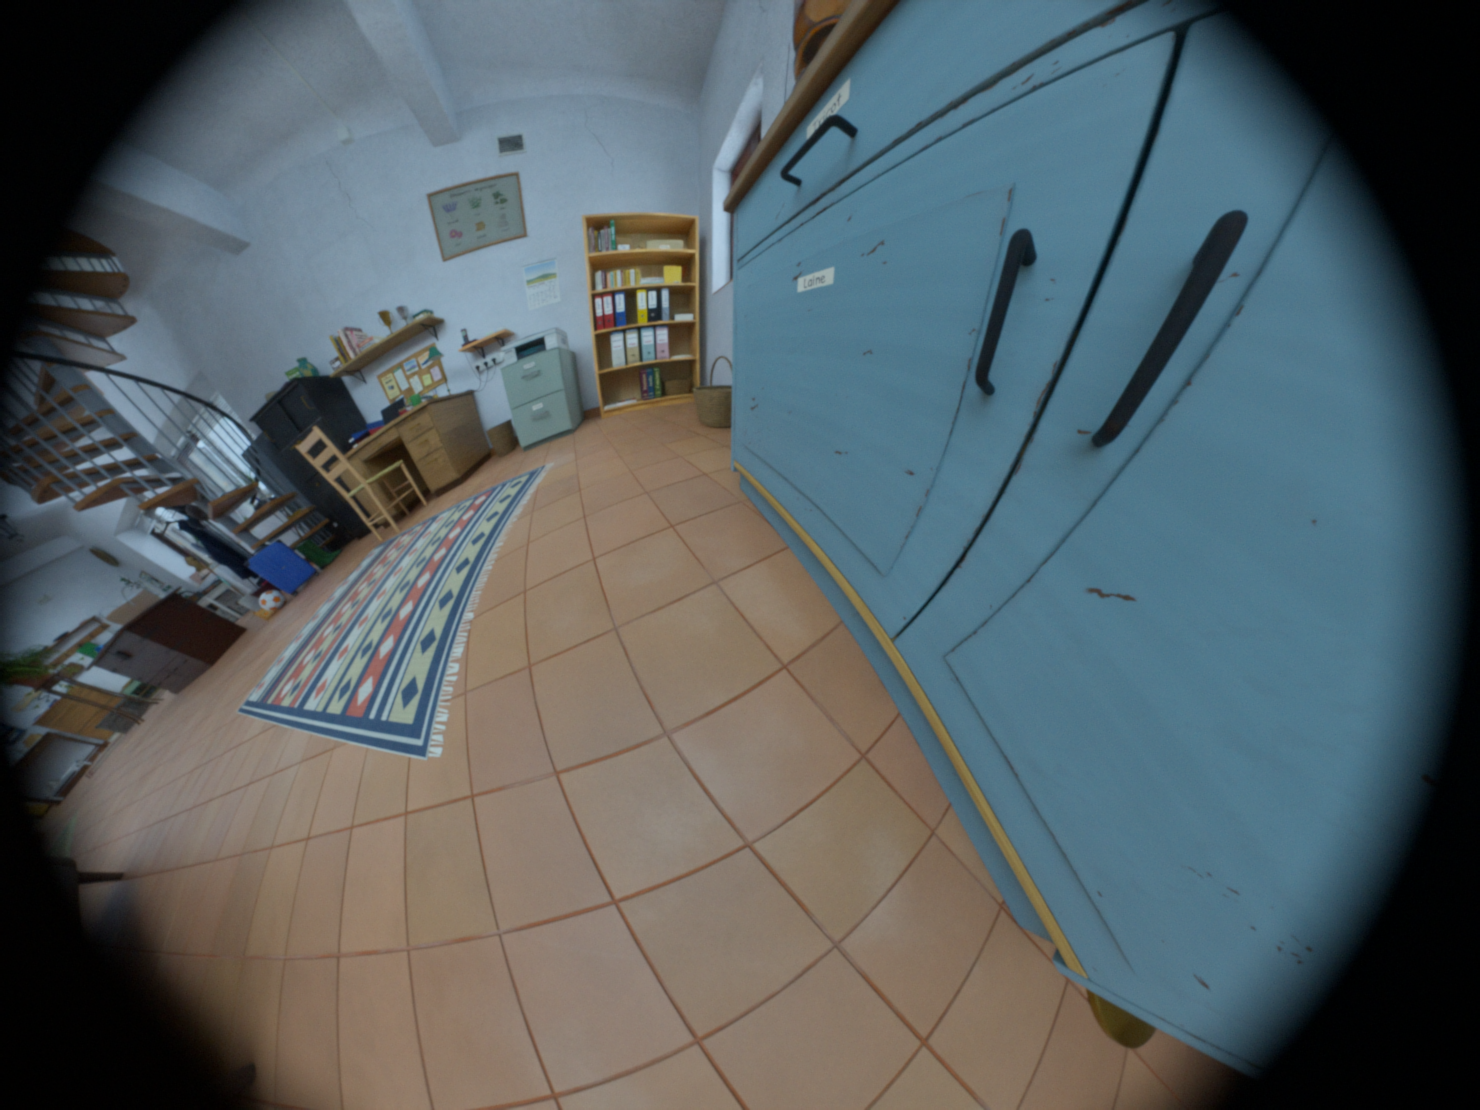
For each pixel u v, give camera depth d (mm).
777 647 375
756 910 84
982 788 91
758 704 309
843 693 310
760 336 313
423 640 278
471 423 1115
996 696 106
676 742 265
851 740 255
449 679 243
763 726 285
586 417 1831
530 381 991
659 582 467
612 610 418
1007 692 96
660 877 114
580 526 596
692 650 371
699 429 1178
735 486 723
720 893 103
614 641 374
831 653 362
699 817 185
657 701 308
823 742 259
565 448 1169
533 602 415
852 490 276
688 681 334
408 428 583
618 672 335
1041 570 75
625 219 512
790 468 394
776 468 436
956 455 131
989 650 121
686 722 289
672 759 246
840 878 103
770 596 446
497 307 681
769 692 322
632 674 335
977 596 138
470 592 409
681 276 1040
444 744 155
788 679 335
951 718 156
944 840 99
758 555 520
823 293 159
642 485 740
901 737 239
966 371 86
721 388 1269
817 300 173
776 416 377
